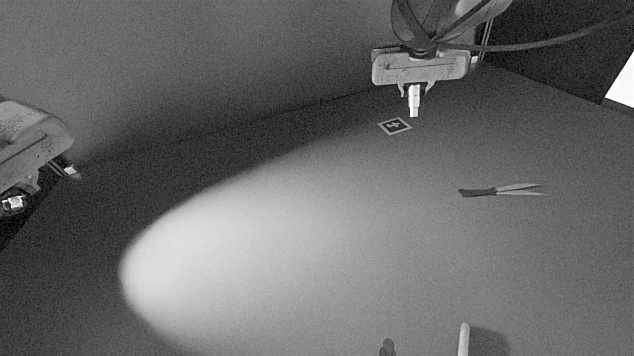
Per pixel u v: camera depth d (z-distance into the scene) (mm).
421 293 471
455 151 739
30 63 777
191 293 543
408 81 582
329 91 1087
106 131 954
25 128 309
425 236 555
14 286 632
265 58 941
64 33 755
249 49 908
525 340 397
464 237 539
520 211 563
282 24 887
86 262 652
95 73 835
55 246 713
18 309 582
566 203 559
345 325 452
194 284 558
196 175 854
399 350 413
